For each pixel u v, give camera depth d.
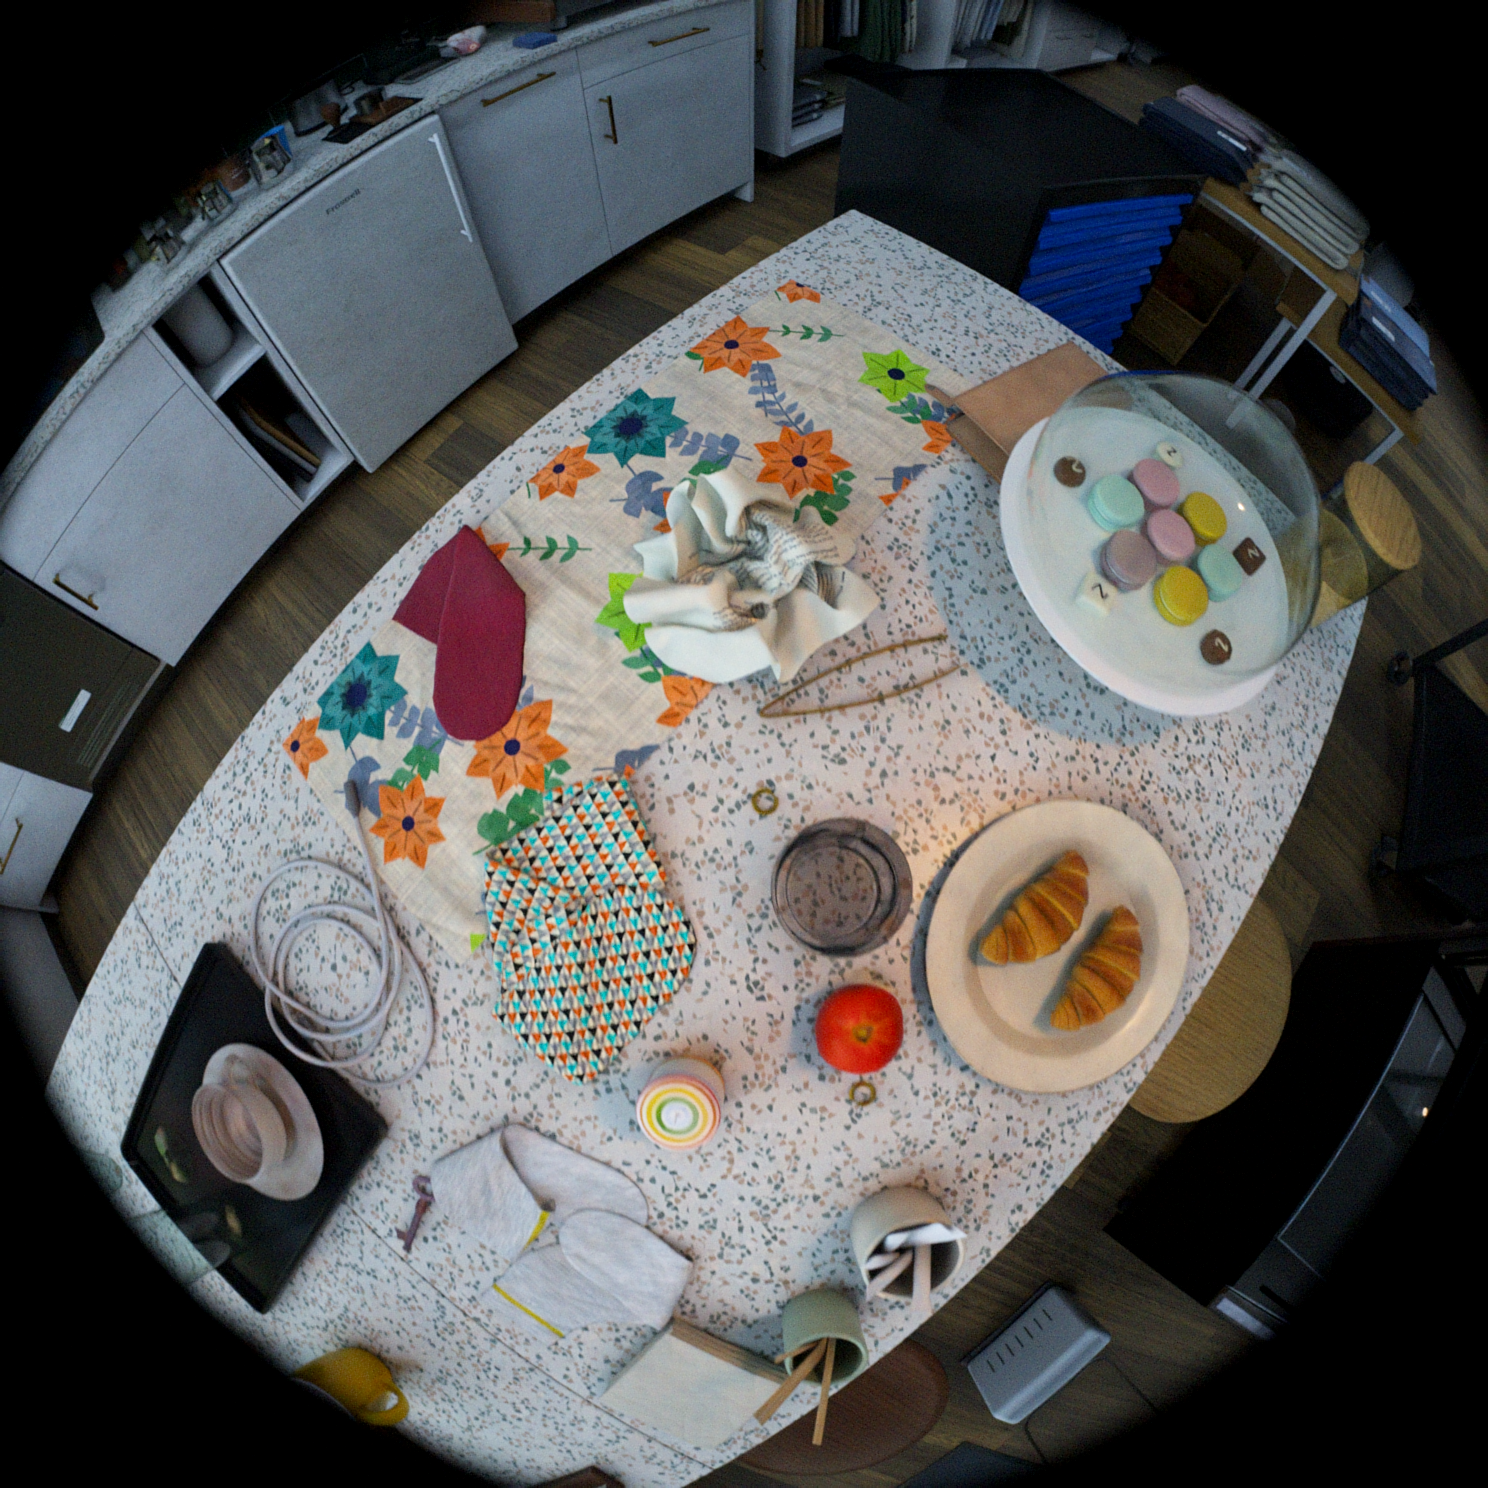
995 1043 0.473
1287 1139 0.888
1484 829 1.232
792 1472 0.550
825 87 1.959
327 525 1.647
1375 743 1.500
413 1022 0.488
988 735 0.550
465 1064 0.481
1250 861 0.521
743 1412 0.369
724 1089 0.471
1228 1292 0.690
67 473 0.827
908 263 0.697
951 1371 1.103
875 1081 0.482
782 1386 0.332
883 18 1.554
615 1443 0.378
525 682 0.558
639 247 1.903
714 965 0.505
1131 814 0.534
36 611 0.910
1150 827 0.531
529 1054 0.485
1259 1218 0.783
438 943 0.506
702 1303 0.430
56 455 0.775
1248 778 0.541
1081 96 1.060
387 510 1.653
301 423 1.610
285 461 1.423
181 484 1.142
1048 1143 0.465
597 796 0.522
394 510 1.652
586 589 0.579
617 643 0.567
